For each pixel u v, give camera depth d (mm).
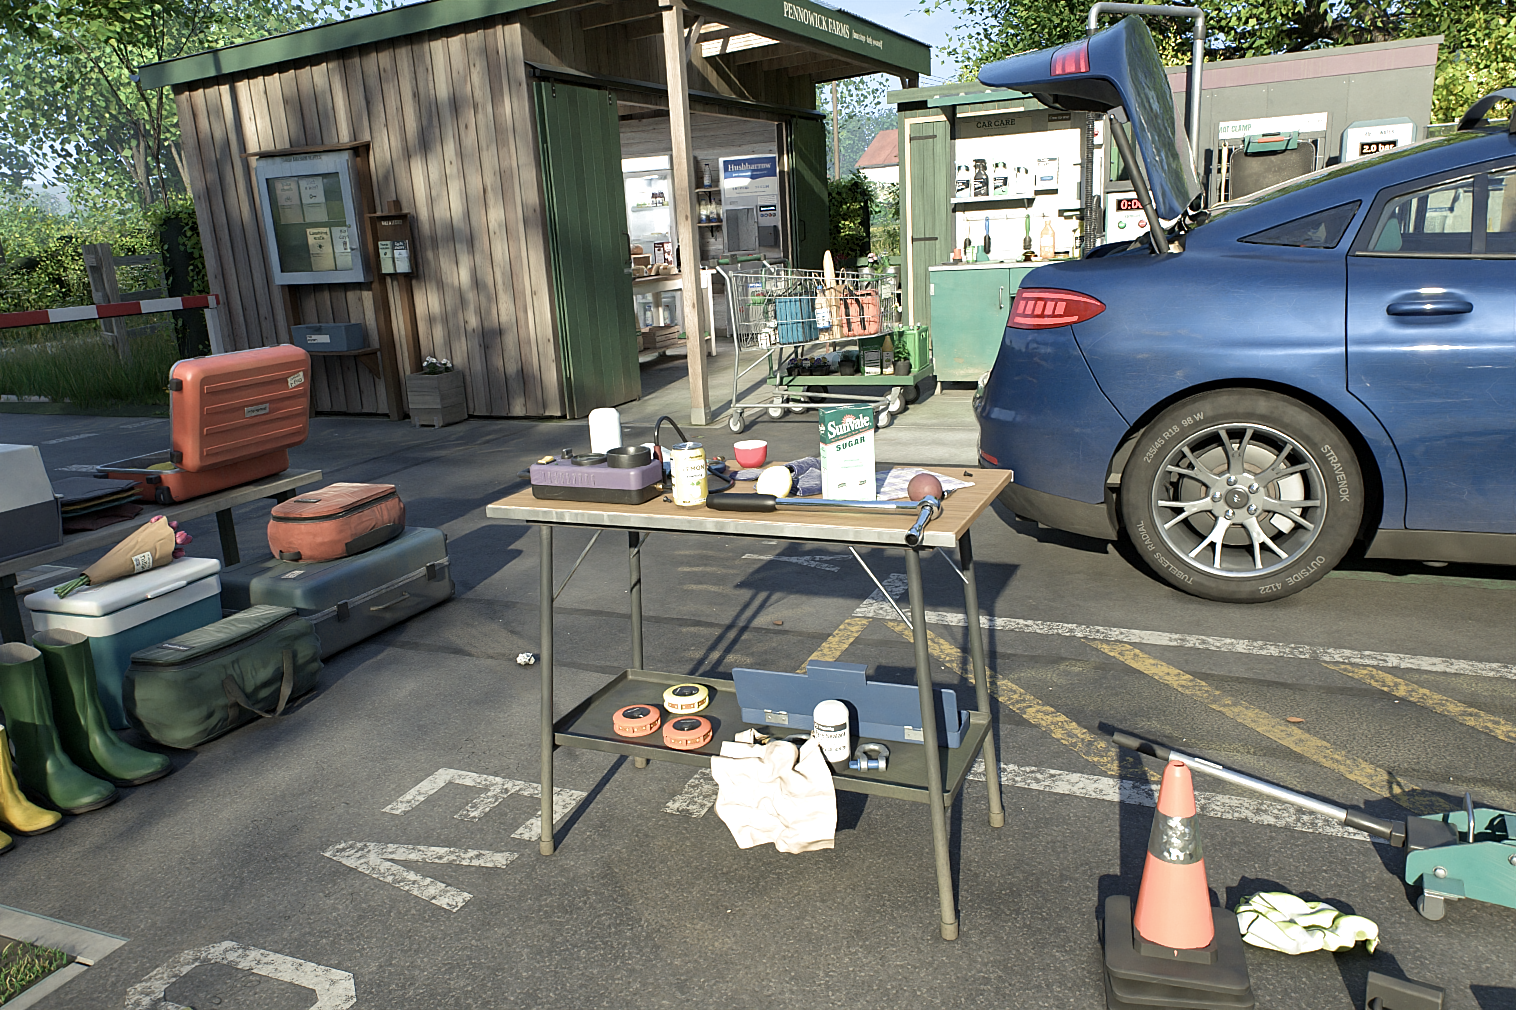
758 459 2336
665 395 8556
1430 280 3189
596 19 7622
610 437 2438
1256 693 2930
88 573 3122
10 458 3202
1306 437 3350
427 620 3861
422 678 3356
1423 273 3208
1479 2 12386
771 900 2165
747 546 4501
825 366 7338
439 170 7555
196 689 2939
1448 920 2008
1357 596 3572
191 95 8276
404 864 2370
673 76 6744
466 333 7811
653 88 8406
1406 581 3677
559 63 7473
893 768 2146
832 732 2121
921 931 2048
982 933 2033
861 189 12437
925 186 9981
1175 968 1785
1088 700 2942
